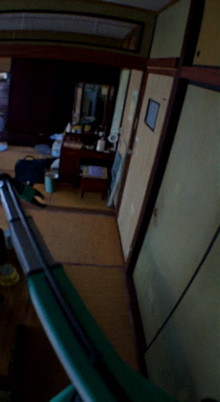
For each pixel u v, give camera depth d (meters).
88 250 2.426
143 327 1.695
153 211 1.801
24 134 4.462
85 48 1.983
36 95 4.077
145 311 1.706
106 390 0.325
